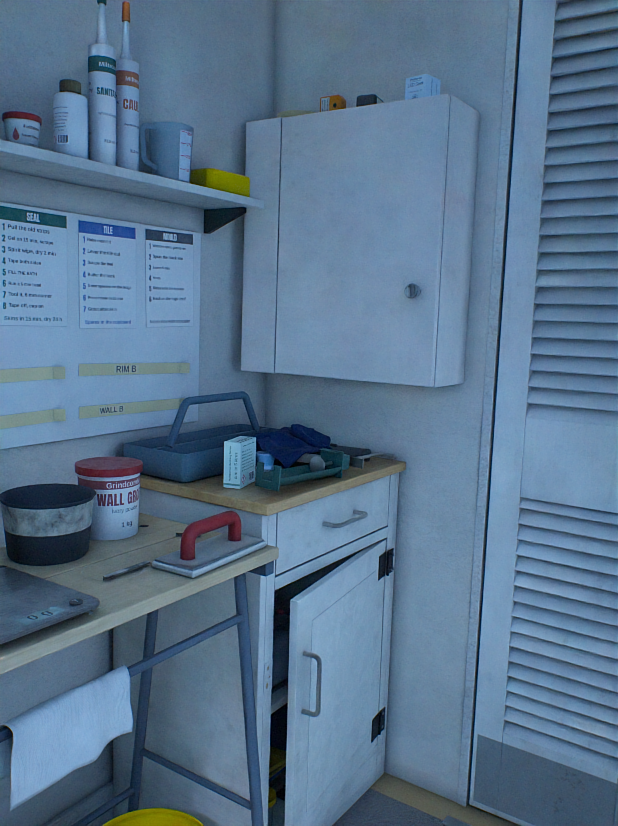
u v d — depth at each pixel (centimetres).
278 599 205.2
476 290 168.1
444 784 183.8
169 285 168.6
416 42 170.9
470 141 161.2
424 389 177.4
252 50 185.8
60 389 147.2
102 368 155.2
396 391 181.7
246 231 181.7
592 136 152.1
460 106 155.2
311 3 185.5
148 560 121.9
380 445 185.5
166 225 167.8
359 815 176.3
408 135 155.5
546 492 163.2
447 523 177.1
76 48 143.8
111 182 143.0
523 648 169.3
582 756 164.4
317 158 168.4
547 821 169.7
